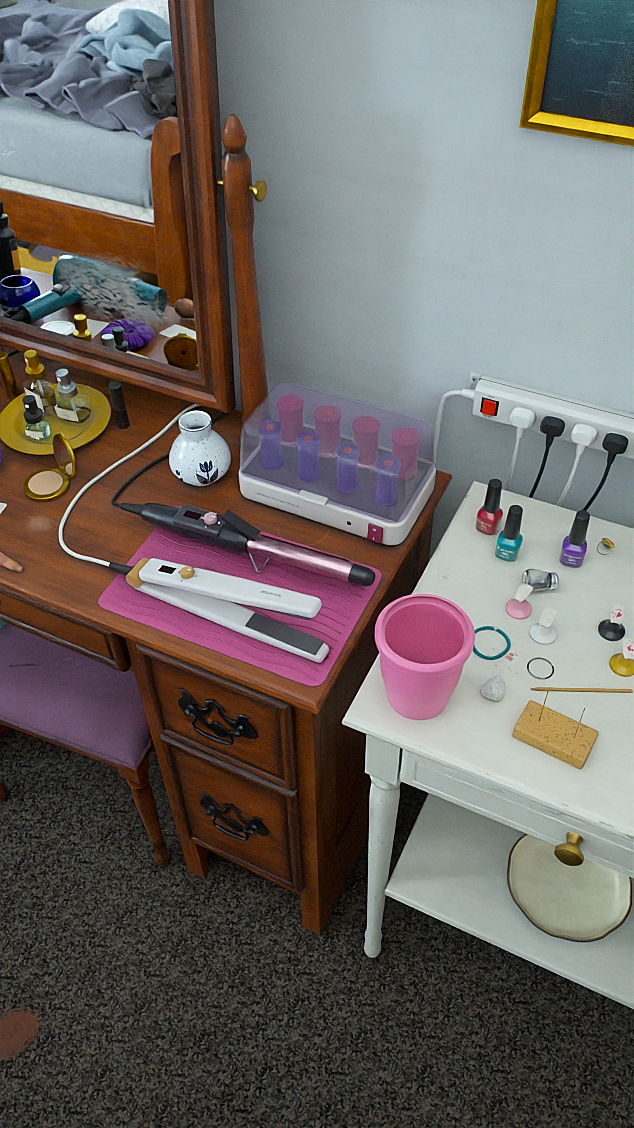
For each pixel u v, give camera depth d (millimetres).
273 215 1223
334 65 1050
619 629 1090
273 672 1069
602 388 1178
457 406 1301
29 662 1478
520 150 1021
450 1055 1484
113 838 1750
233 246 1122
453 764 989
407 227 1147
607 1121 1417
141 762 1439
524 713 1003
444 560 1185
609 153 981
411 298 1215
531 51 936
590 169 1001
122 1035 1514
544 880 1358
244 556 1195
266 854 1444
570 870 1367
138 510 1215
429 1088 1453
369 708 1035
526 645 1090
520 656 1079
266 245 1261
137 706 1420
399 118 1058
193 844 1592
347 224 1182
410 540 1212
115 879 1695
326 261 1235
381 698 1044
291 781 1224
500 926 1324
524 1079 1458
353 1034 1508
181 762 1350
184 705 1212
